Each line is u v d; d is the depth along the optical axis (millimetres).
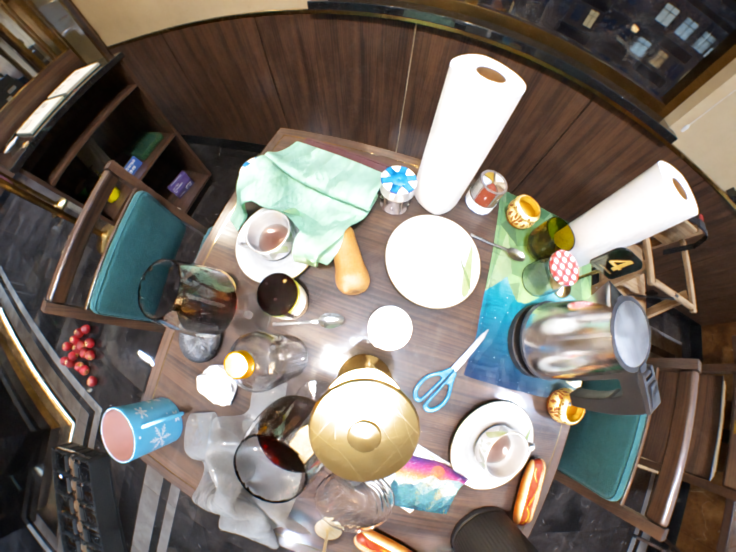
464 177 347
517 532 227
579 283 430
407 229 443
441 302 403
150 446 252
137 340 1073
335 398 153
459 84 216
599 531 725
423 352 392
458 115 249
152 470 852
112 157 872
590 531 734
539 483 292
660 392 485
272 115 1075
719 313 798
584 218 356
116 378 994
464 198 481
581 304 265
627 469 271
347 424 146
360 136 1072
